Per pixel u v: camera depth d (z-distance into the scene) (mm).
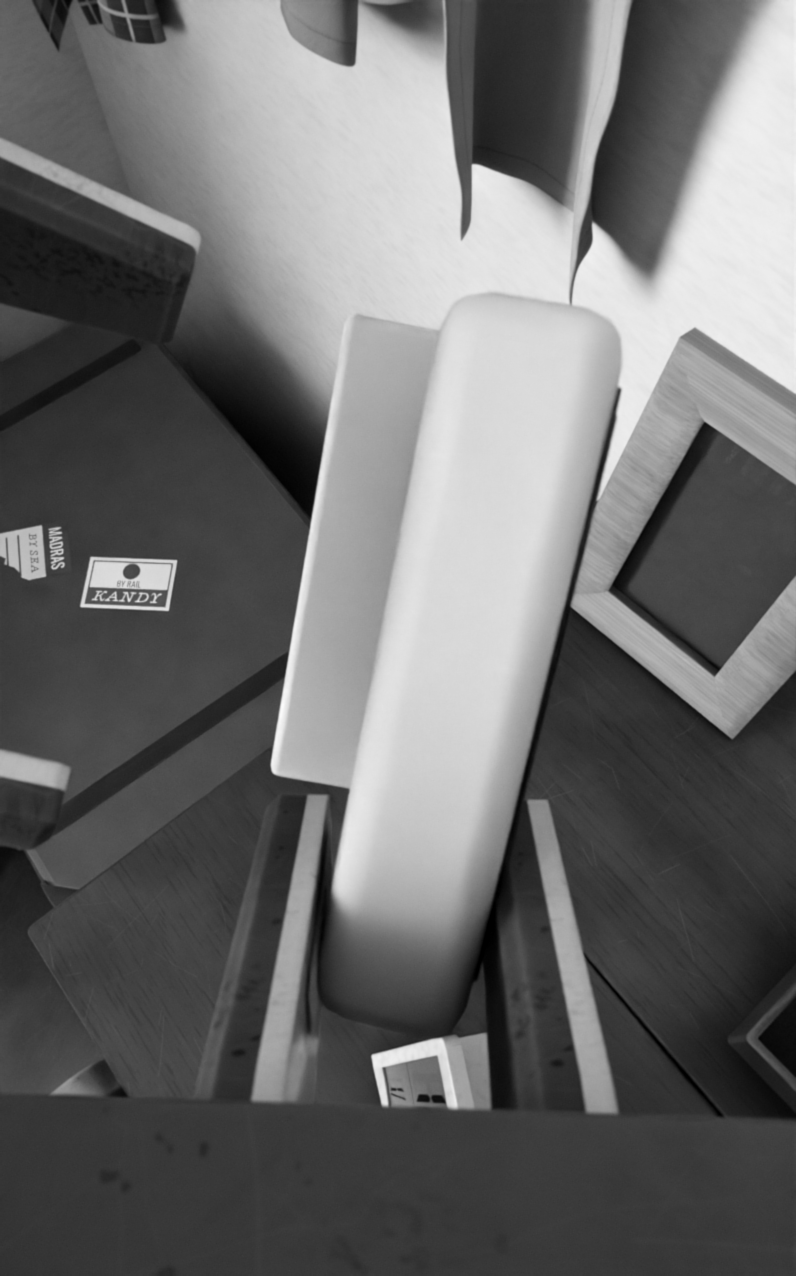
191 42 864
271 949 110
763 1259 68
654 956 486
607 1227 70
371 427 174
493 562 103
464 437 101
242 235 1048
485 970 133
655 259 550
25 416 1092
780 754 524
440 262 745
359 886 116
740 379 411
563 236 605
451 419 101
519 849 128
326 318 998
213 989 491
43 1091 1356
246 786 533
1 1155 75
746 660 487
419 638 107
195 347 1496
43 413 1094
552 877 122
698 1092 461
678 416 440
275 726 929
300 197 875
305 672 186
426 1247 69
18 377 1117
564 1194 72
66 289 147
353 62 575
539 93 541
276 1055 96
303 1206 71
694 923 491
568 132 538
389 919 116
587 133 465
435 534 104
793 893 495
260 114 840
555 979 106
